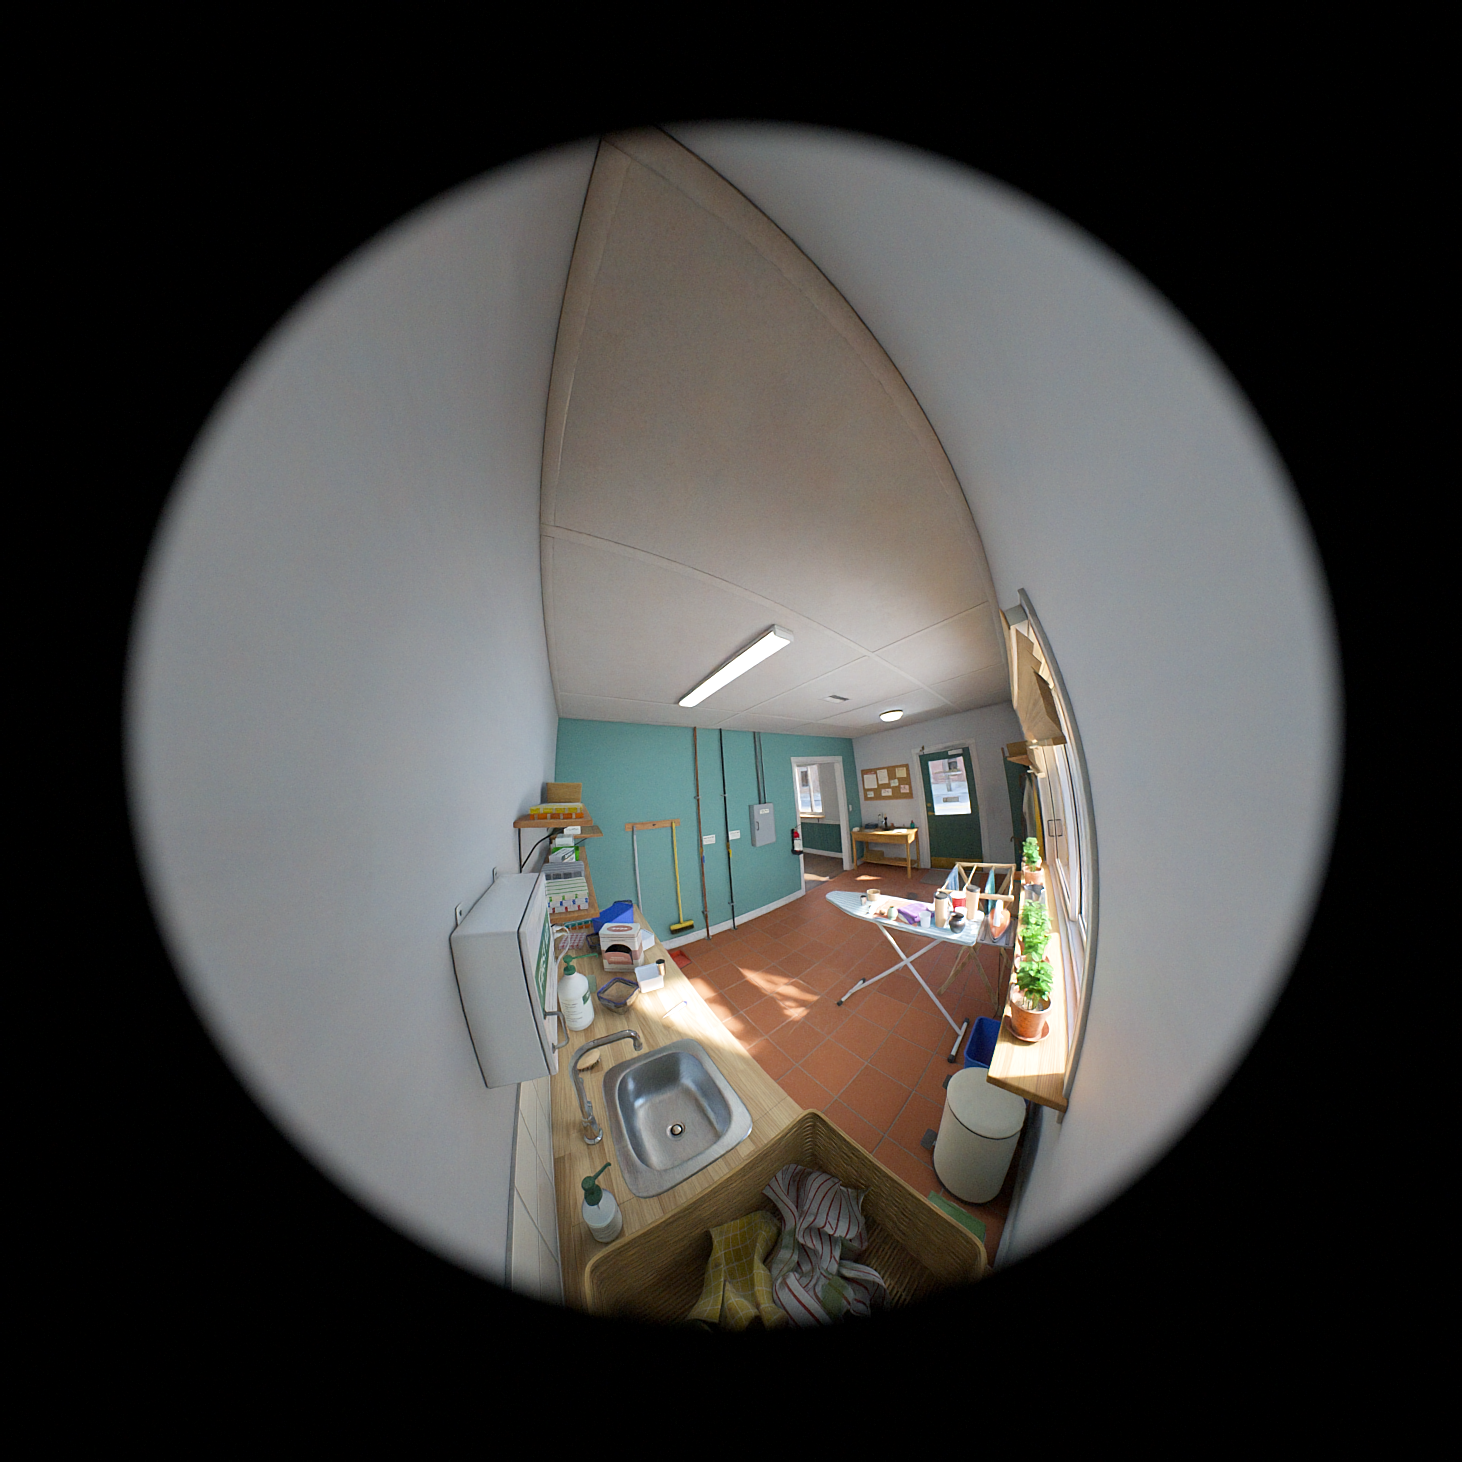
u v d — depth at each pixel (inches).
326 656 3.27
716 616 43.13
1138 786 5.57
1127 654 5.03
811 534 27.08
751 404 13.47
